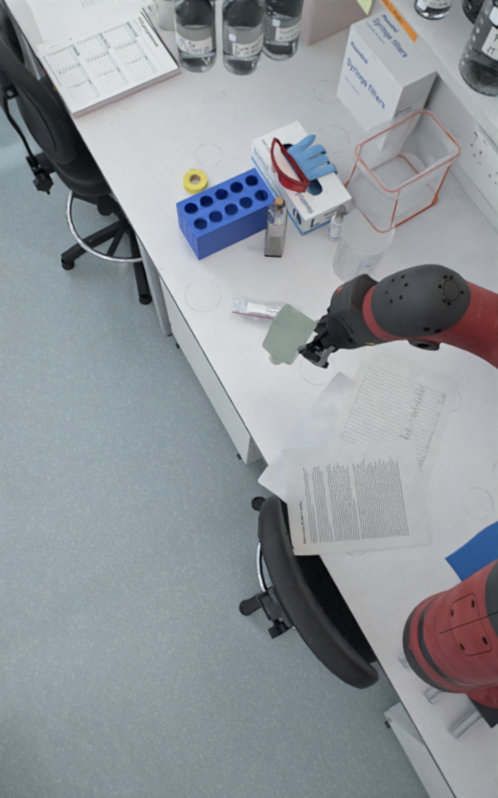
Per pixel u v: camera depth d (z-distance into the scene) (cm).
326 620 110.5
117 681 195.9
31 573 205.4
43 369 227.6
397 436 129.7
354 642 139.8
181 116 154.1
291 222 145.3
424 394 132.8
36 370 227.4
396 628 118.1
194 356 197.6
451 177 150.2
